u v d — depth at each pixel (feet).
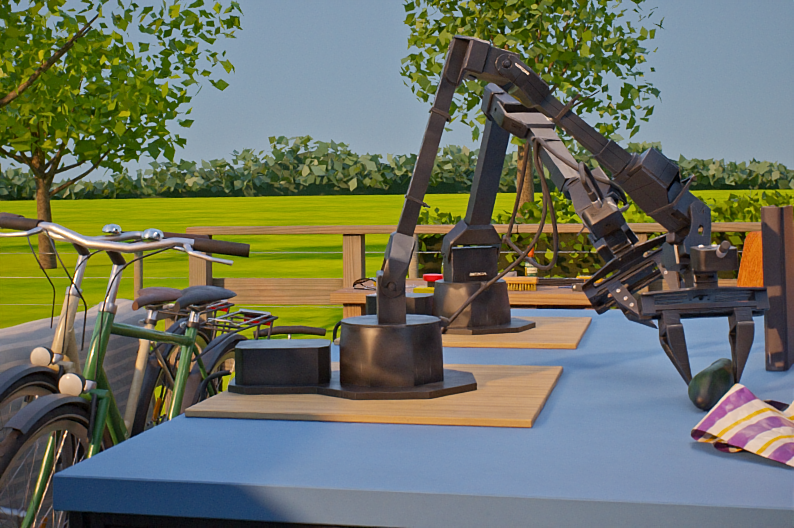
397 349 4.734
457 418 4.228
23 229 9.263
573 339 6.322
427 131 4.921
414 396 4.598
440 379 4.834
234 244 8.945
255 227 14.876
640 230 13.840
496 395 4.662
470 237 6.825
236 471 3.594
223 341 11.483
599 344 6.337
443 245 6.880
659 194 4.886
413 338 4.753
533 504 3.256
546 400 4.658
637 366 5.552
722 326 7.054
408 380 4.728
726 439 3.695
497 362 5.743
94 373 8.835
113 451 3.896
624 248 5.371
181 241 8.905
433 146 4.918
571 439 3.978
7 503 9.946
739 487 3.319
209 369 11.081
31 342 11.160
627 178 4.931
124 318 13.081
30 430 7.932
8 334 11.013
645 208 4.999
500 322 6.759
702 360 5.710
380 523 3.351
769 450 3.595
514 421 4.181
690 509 3.161
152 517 3.543
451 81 4.919
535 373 5.194
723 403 3.847
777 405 4.080
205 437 4.096
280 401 4.599
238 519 3.450
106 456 3.824
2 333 10.976
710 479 3.413
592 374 5.337
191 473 3.577
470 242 6.839
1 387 9.343
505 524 3.271
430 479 3.461
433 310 6.913
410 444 3.937
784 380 5.100
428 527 3.319
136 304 11.833
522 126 6.236
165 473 3.582
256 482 3.456
